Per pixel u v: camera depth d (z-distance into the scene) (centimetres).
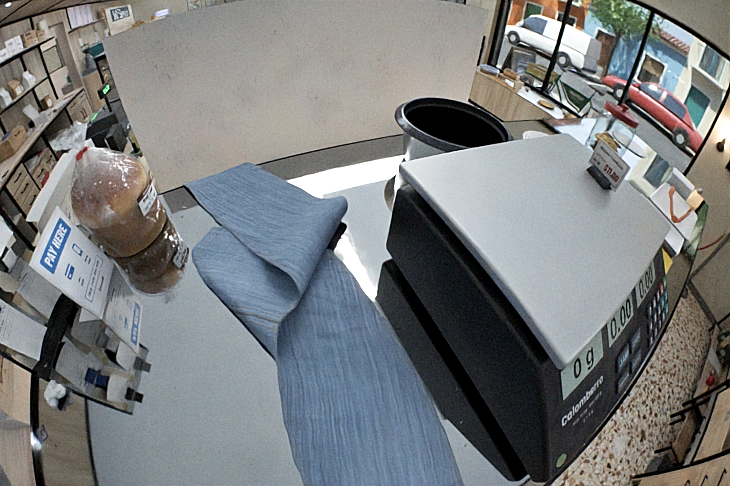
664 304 28.2
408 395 28.9
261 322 30.2
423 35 76.4
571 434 19.3
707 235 145.0
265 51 65.5
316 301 36.5
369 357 31.8
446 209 26.2
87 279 32.0
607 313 18.7
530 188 29.1
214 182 51.7
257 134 83.5
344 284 38.3
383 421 27.0
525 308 19.6
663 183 62.1
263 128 82.8
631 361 23.0
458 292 26.8
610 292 20.0
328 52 72.2
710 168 127.0
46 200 38.6
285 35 63.9
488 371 25.1
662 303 27.1
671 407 106.3
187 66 59.5
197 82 63.9
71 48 282.1
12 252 22.4
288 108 80.8
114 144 122.4
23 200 155.0
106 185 32.2
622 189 31.3
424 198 28.5
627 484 82.9
